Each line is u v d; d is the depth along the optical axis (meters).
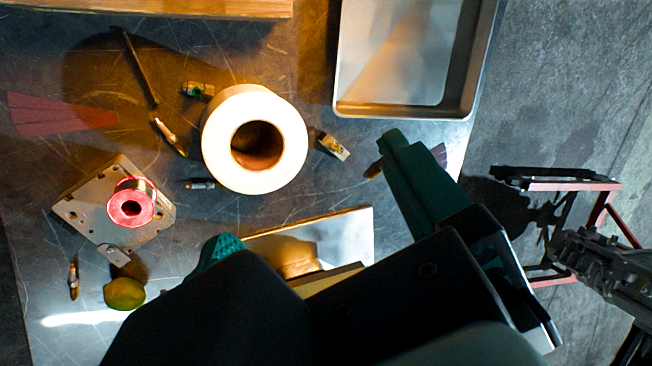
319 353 0.060
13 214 0.516
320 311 0.068
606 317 3.255
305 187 0.667
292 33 0.555
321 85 0.603
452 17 0.637
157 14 0.433
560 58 1.876
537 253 2.487
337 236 0.725
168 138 0.537
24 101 0.470
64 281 0.579
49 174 0.513
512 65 1.784
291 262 0.710
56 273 0.569
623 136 2.317
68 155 0.512
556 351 3.173
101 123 0.509
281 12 0.457
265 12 0.450
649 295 1.595
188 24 0.502
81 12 0.427
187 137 0.560
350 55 0.599
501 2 0.661
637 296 1.652
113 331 0.643
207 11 0.433
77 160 0.518
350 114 0.607
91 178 0.493
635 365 3.551
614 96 2.138
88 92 0.491
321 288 0.623
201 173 0.589
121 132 0.524
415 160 0.109
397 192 0.104
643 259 1.741
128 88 0.506
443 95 0.694
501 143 1.962
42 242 0.544
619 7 1.882
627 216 2.710
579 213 2.479
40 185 0.514
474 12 0.649
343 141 0.658
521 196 2.192
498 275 0.076
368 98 0.641
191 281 0.060
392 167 0.115
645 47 2.066
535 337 0.071
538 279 2.334
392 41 0.615
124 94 0.507
